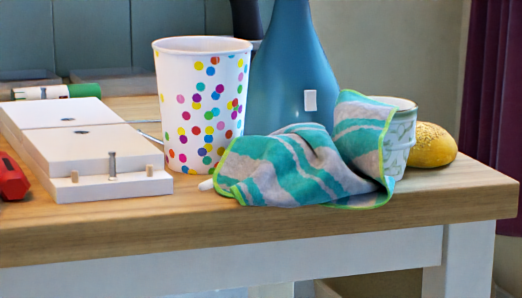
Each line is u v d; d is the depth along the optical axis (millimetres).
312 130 1094
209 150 1140
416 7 3118
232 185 1086
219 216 1057
